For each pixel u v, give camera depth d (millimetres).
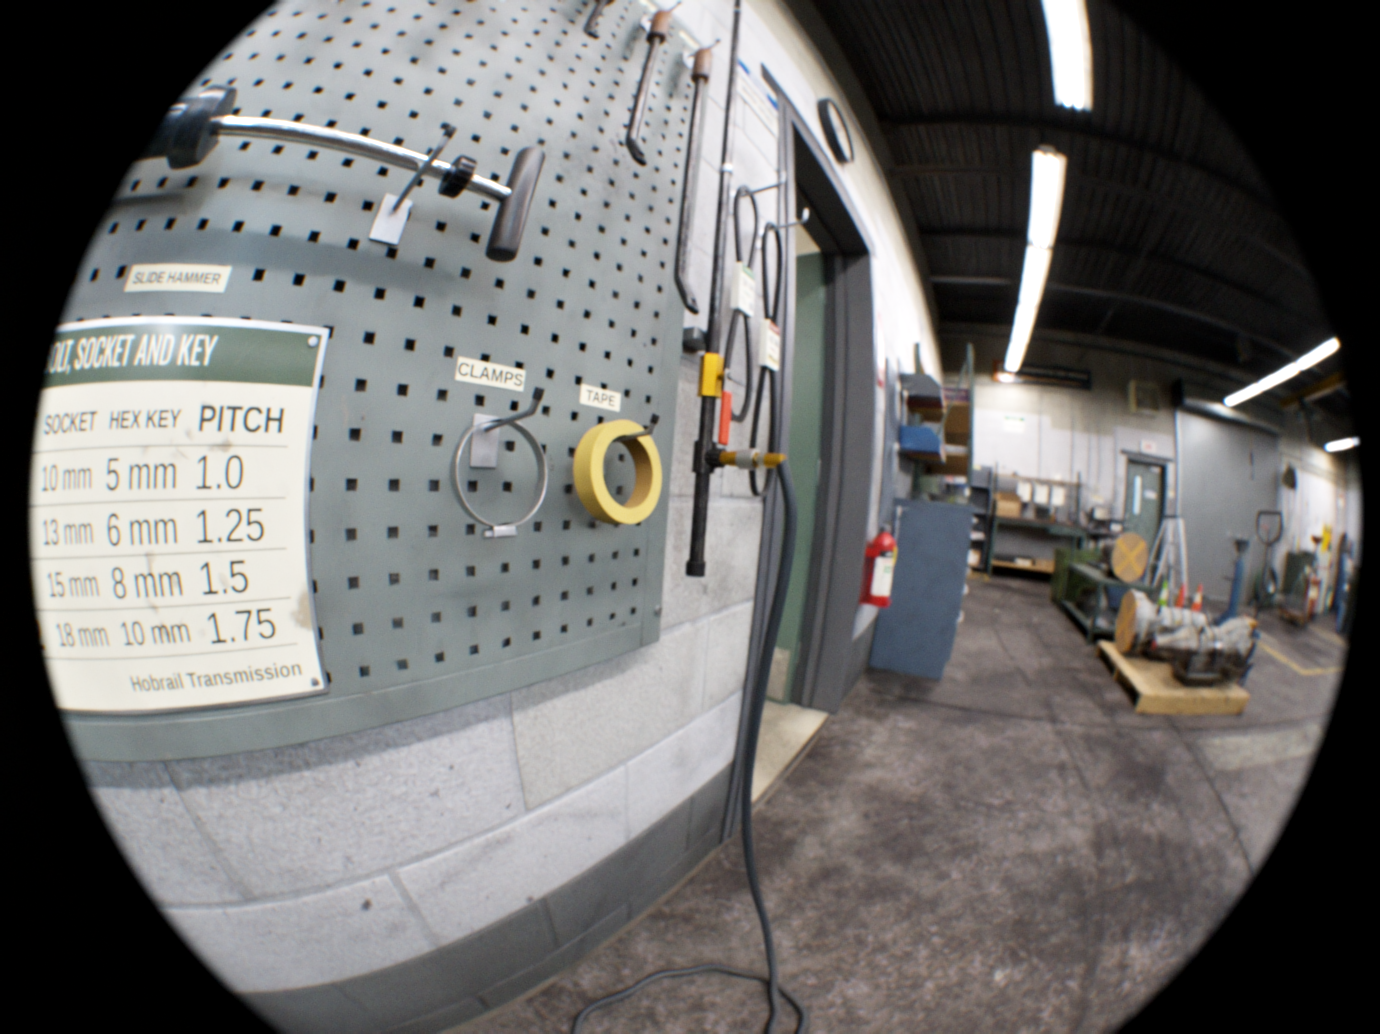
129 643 80
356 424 258
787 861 884
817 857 891
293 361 200
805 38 955
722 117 618
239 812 147
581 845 531
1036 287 2852
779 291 790
